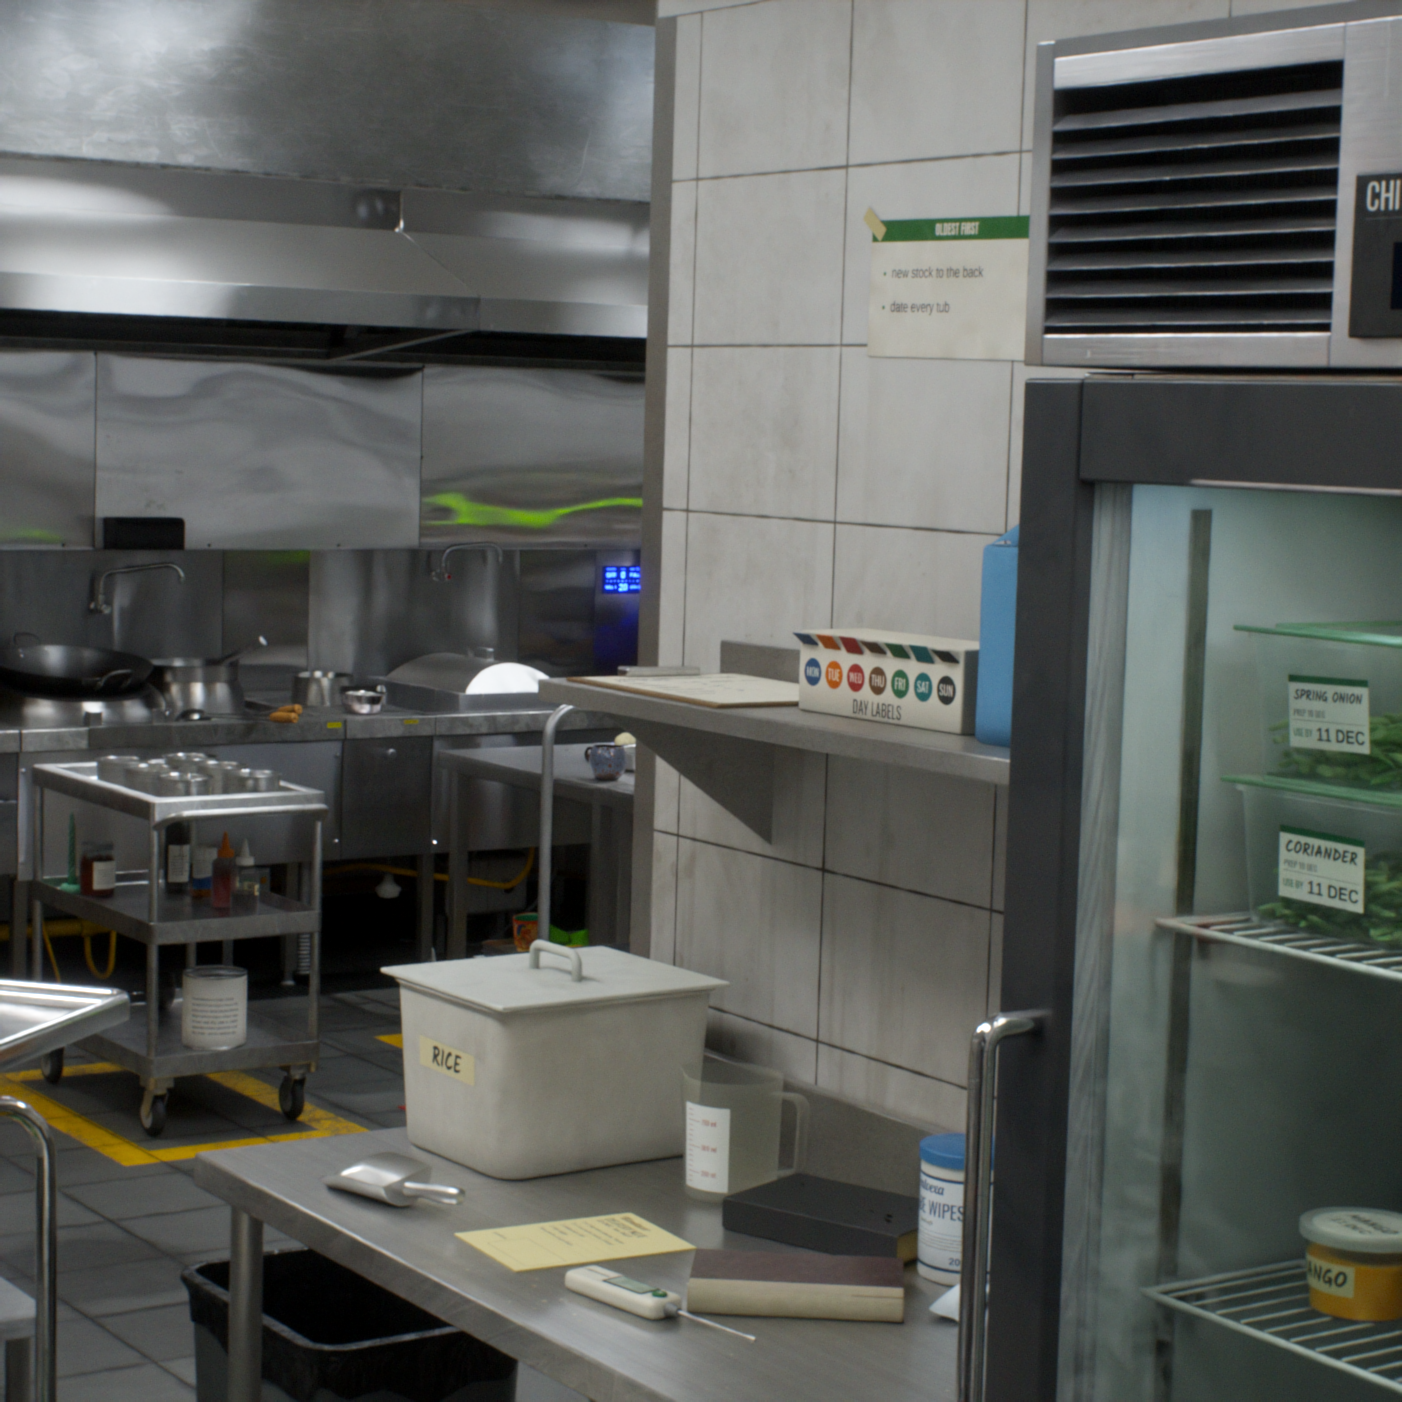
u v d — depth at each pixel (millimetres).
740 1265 2969
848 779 3386
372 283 8680
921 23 3238
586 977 3494
